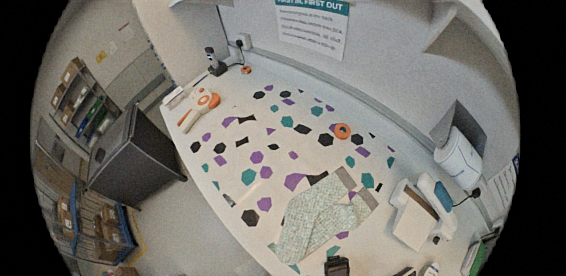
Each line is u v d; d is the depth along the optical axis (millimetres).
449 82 192
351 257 304
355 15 301
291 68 643
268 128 575
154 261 919
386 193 385
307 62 583
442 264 147
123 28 1083
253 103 660
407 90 330
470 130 172
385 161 441
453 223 163
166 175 1232
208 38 782
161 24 513
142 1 336
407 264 229
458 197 247
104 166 685
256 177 474
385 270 247
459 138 166
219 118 638
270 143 540
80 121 1047
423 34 187
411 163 415
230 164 513
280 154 509
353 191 410
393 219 334
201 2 474
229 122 618
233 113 642
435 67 211
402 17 203
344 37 381
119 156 765
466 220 185
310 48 513
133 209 1270
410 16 183
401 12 195
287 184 454
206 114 666
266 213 412
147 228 1143
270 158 508
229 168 505
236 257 1010
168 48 635
